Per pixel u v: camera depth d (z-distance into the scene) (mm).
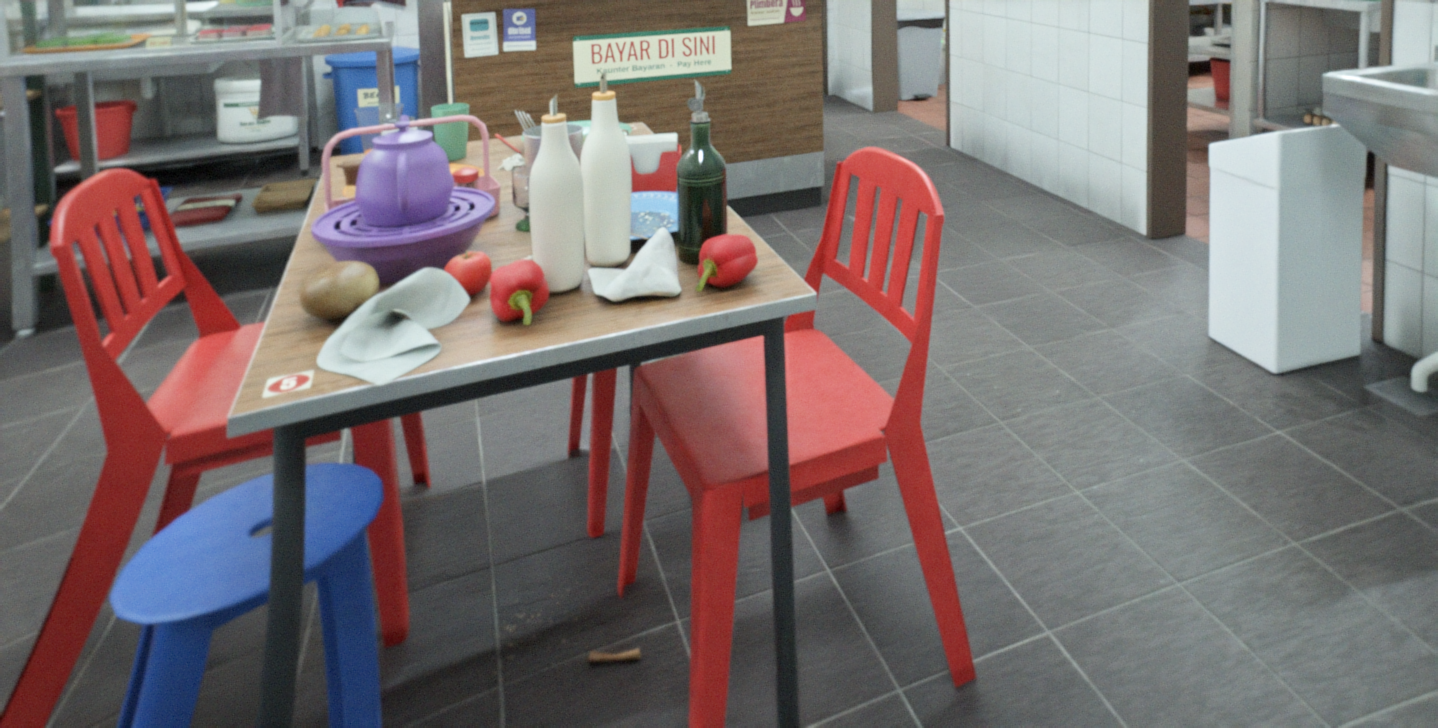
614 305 1328
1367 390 2576
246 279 3451
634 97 3726
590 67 3644
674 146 1825
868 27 5947
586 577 1890
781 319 1375
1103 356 2749
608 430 2013
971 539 1981
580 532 2020
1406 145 2356
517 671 1680
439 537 2023
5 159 4316
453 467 2264
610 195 1436
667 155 1816
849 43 6234
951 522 2032
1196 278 3309
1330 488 2159
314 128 5197
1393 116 2308
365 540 1359
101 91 4882
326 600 1535
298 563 1151
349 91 4934
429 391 1155
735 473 1463
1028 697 1609
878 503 2095
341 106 4970
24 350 3020
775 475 1389
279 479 1133
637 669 1672
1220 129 5444
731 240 1366
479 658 1712
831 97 6421
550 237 1349
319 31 3394
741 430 1586
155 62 3128
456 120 1751
